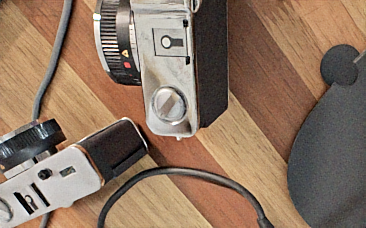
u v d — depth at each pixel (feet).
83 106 0.962
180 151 0.961
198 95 0.673
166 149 0.968
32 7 0.867
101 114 0.961
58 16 0.863
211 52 0.711
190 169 0.963
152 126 0.708
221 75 0.788
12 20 0.893
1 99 1.008
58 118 0.996
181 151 0.961
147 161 0.998
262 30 0.780
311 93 0.819
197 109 0.677
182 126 0.694
